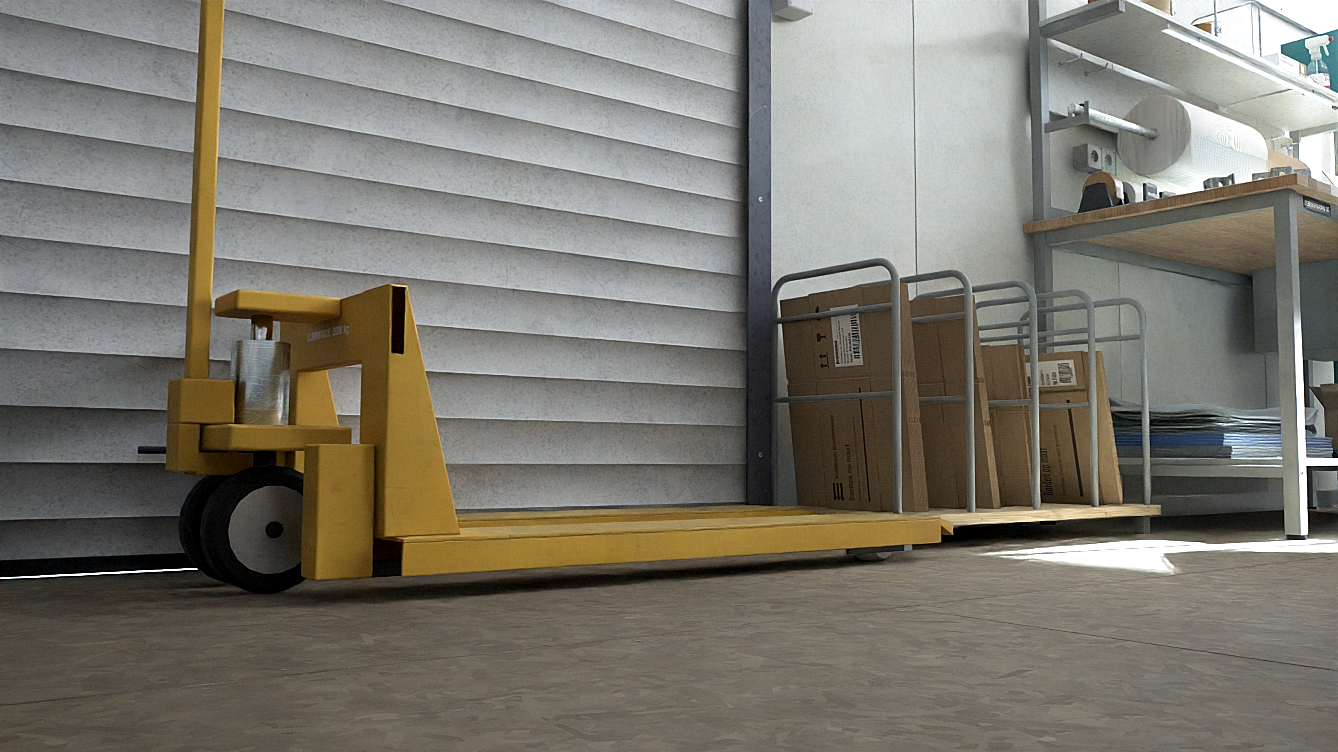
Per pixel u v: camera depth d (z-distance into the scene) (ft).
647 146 8.052
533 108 7.515
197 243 5.190
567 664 3.452
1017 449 8.859
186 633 3.959
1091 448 9.092
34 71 5.723
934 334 8.575
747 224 8.518
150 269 6.013
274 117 6.446
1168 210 9.831
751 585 5.583
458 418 7.037
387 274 6.813
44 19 5.764
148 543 5.928
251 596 4.993
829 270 8.273
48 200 5.733
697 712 2.820
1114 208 10.170
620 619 4.403
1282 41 14.677
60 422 5.709
